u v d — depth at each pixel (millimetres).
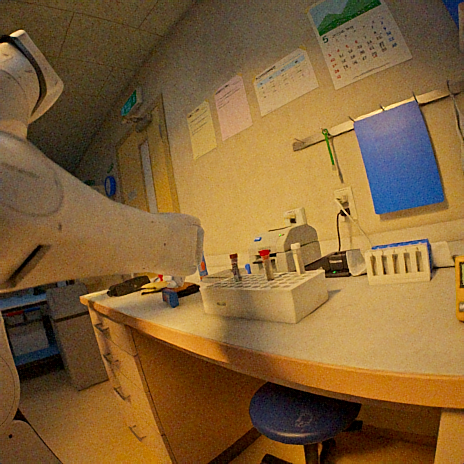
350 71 796
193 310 567
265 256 463
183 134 1525
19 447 256
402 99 696
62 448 973
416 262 418
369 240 827
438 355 186
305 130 967
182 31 1437
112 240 209
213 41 1253
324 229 967
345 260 599
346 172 877
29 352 1955
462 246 539
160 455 804
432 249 436
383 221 804
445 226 646
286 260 629
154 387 761
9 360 284
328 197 940
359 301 396
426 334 230
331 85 859
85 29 1288
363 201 847
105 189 2498
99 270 219
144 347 770
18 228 112
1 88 143
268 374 293
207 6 1250
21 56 193
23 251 132
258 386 1087
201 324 457
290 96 987
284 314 382
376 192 767
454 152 613
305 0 849
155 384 766
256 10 1026
